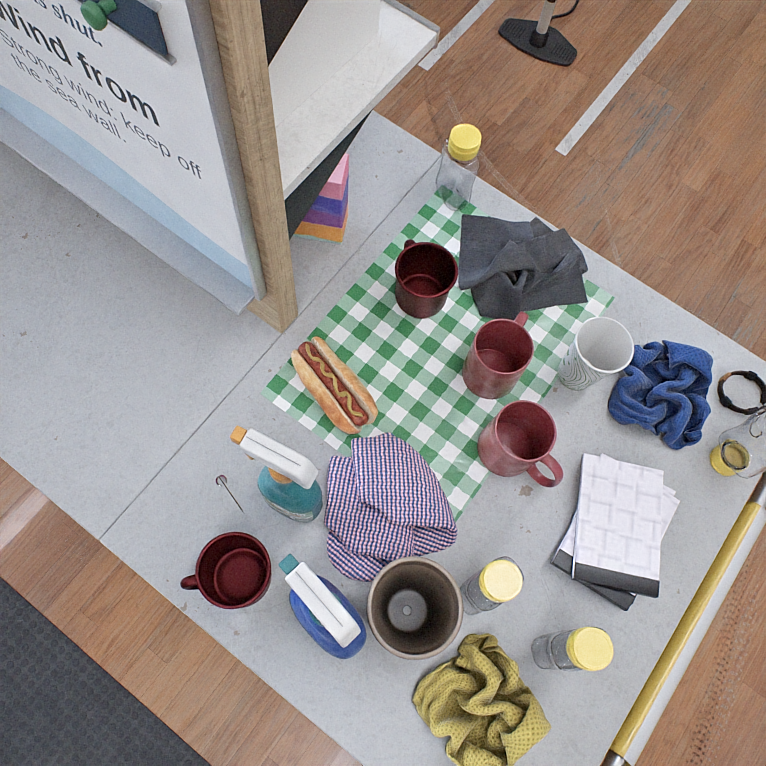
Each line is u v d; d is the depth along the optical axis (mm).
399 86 2318
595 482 941
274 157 701
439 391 1006
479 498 957
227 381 998
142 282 1046
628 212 2187
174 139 706
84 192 955
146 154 785
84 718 1631
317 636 770
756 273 2132
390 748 847
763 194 2234
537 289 1061
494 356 1024
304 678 869
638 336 1052
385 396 1000
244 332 1026
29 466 944
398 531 911
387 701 864
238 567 907
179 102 637
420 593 902
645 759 1658
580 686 880
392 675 875
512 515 951
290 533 929
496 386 955
